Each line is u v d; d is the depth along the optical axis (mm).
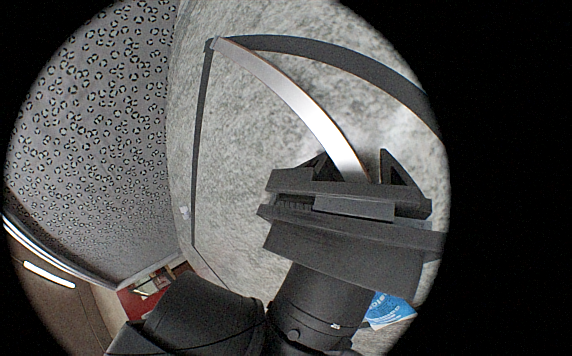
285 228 69
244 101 157
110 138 268
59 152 172
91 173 276
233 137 198
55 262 234
